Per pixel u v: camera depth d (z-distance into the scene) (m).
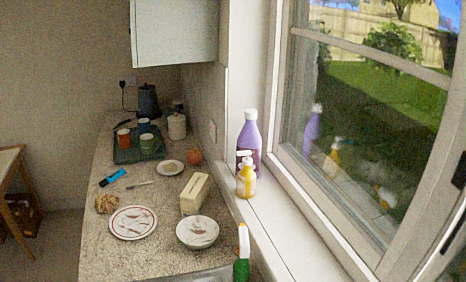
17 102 1.704
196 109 1.569
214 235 0.953
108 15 1.707
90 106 1.957
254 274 0.834
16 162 1.698
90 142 2.082
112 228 0.955
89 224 0.978
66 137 1.988
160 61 0.969
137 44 0.913
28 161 1.937
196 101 1.540
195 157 1.364
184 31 0.947
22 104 1.729
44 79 1.726
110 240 0.920
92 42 1.753
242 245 0.676
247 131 0.938
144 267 0.831
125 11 1.737
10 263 1.544
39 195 2.103
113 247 0.892
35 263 1.627
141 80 2.012
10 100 1.671
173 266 0.848
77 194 2.238
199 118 1.513
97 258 0.835
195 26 0.951
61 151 2.020
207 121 1.323
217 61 1.034
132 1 0.837
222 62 0.999
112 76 1.920
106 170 1.322
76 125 1.979
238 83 0.977
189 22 0.937
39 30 1.551
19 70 1.611
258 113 1.058
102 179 1.253
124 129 1.523
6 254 1.611
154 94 1.783
